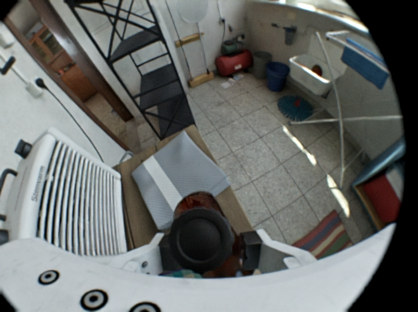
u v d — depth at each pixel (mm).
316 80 736
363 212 567
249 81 1571
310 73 753
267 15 984
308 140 1010
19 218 100
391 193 333
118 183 332
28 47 338
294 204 840
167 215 276
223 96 1560
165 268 69
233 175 1100
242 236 72
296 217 793
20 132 291
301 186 876
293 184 906
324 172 846
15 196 127
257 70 1454
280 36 1036
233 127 1316
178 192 295
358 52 278
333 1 373
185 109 1428
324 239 634
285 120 1175
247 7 1121
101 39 963
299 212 800
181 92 939
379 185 430
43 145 163
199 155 323
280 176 970
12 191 140
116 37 999
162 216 274
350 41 318
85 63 1107
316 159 915
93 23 824
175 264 68
